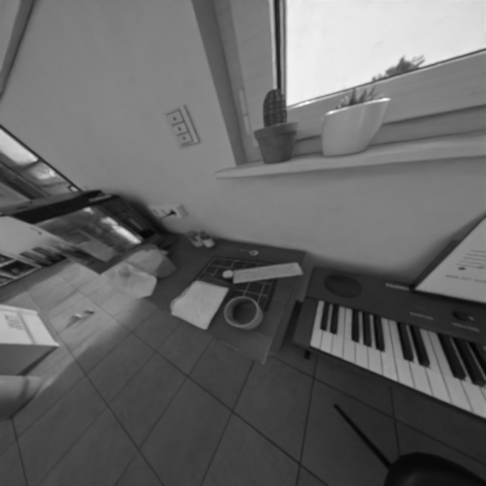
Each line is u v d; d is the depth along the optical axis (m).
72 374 0.962
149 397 0.805
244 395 0.752
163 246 0.762
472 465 0.515
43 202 0.560
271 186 0.400
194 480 0.577
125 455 0.655
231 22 0.243
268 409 0.699
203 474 0.585
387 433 0.594
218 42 0.261
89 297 1.550
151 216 0.871
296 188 0.377
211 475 0.580
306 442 0.607
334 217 0.402
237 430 0.662
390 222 0.354
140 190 0.680
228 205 0.530
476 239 0.284
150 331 1.123
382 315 0.356
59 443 0.717
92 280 1.794
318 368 0.792
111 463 0.643
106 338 1.134
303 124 0.300
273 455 0.595
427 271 0.428
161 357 0.961
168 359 0.944
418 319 0.335
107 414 0.776
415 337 0.318
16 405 0.826
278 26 0.234
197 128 0.350
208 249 0.668
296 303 1.120
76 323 1.297
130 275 0.598
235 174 0.345
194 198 0.573
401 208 0.320
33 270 2.182
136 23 0.248
